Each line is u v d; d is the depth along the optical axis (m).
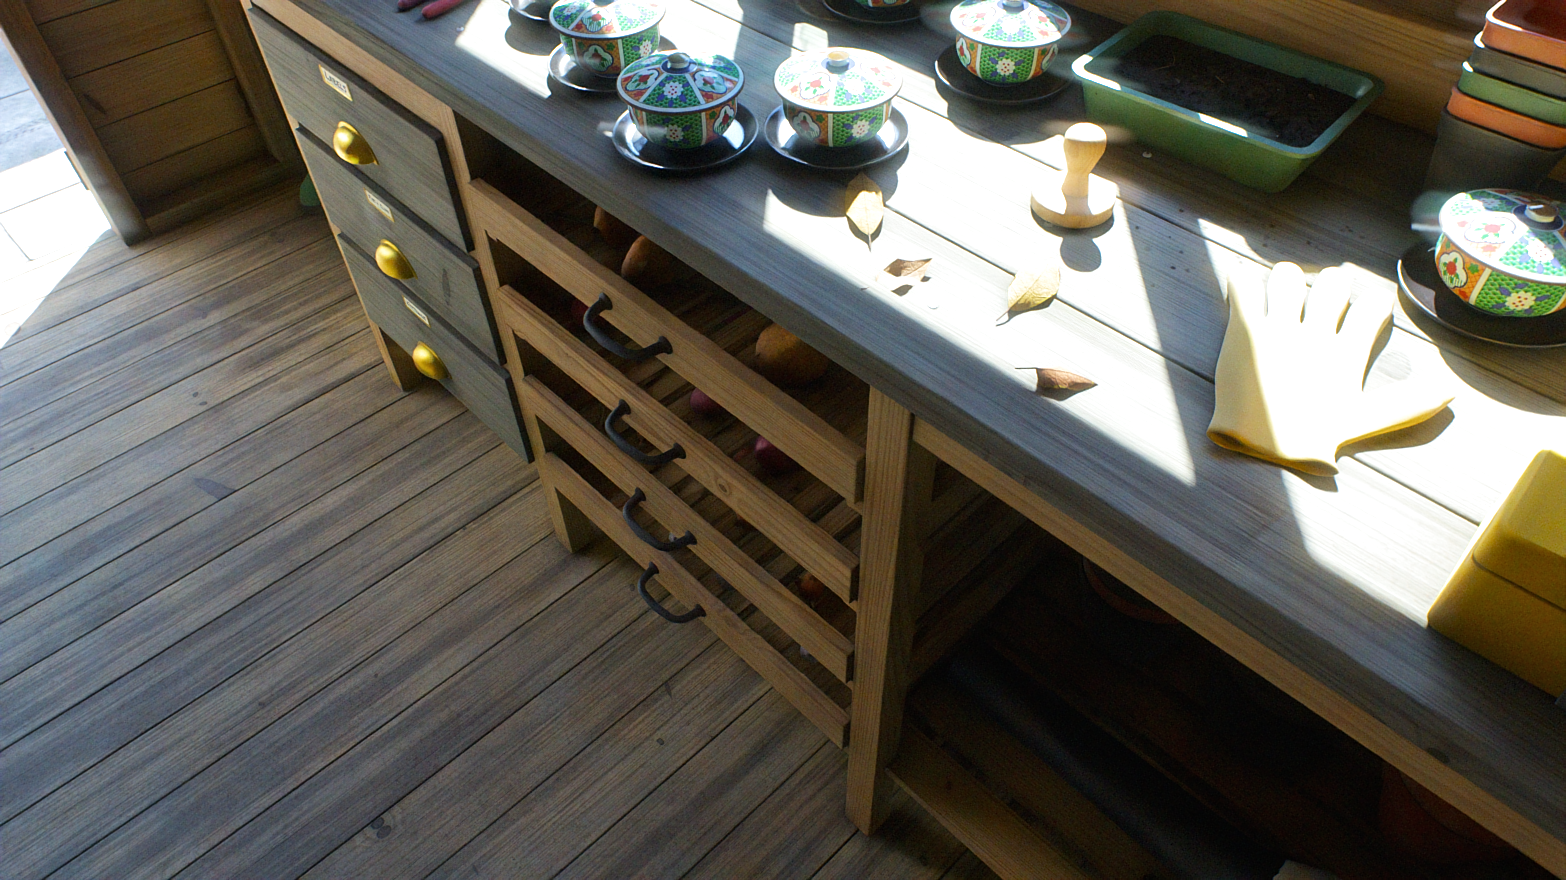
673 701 1.575
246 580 1.747
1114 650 1.381
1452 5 0.973
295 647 1.655
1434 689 0.575
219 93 2.441
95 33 2.205
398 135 1.310
